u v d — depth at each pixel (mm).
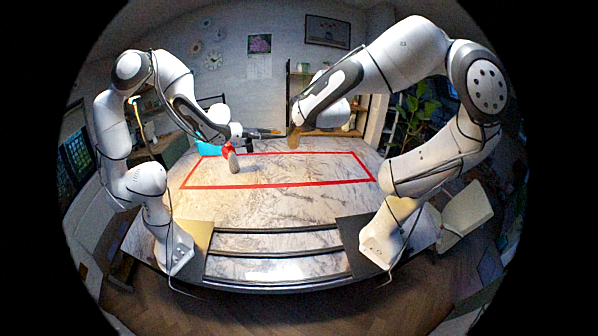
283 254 487
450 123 153
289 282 400
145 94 1143
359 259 449
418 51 102
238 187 813
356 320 686
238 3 778
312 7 915
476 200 568
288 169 970
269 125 1806
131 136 1223
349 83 213
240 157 1094
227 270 428
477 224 454
